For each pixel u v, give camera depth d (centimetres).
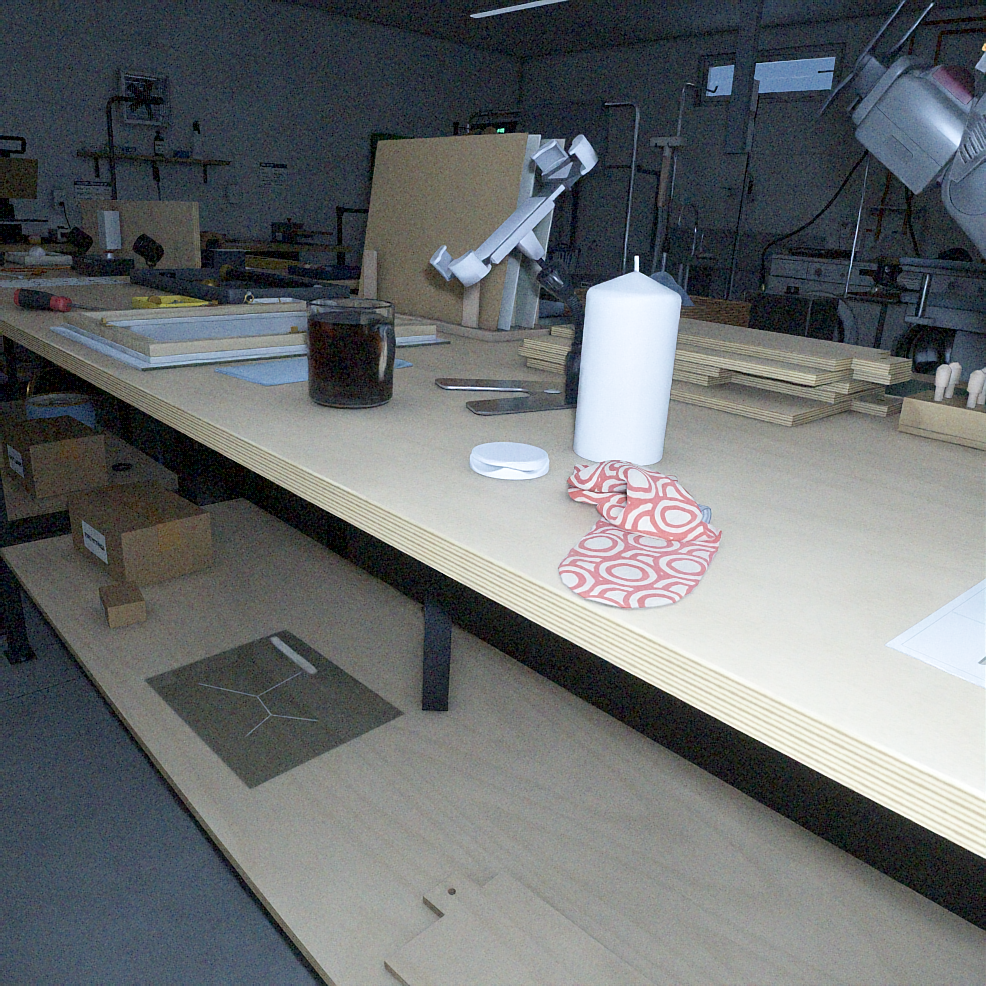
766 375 78.6
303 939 86.6
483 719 128.1
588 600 37.7
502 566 41.2
